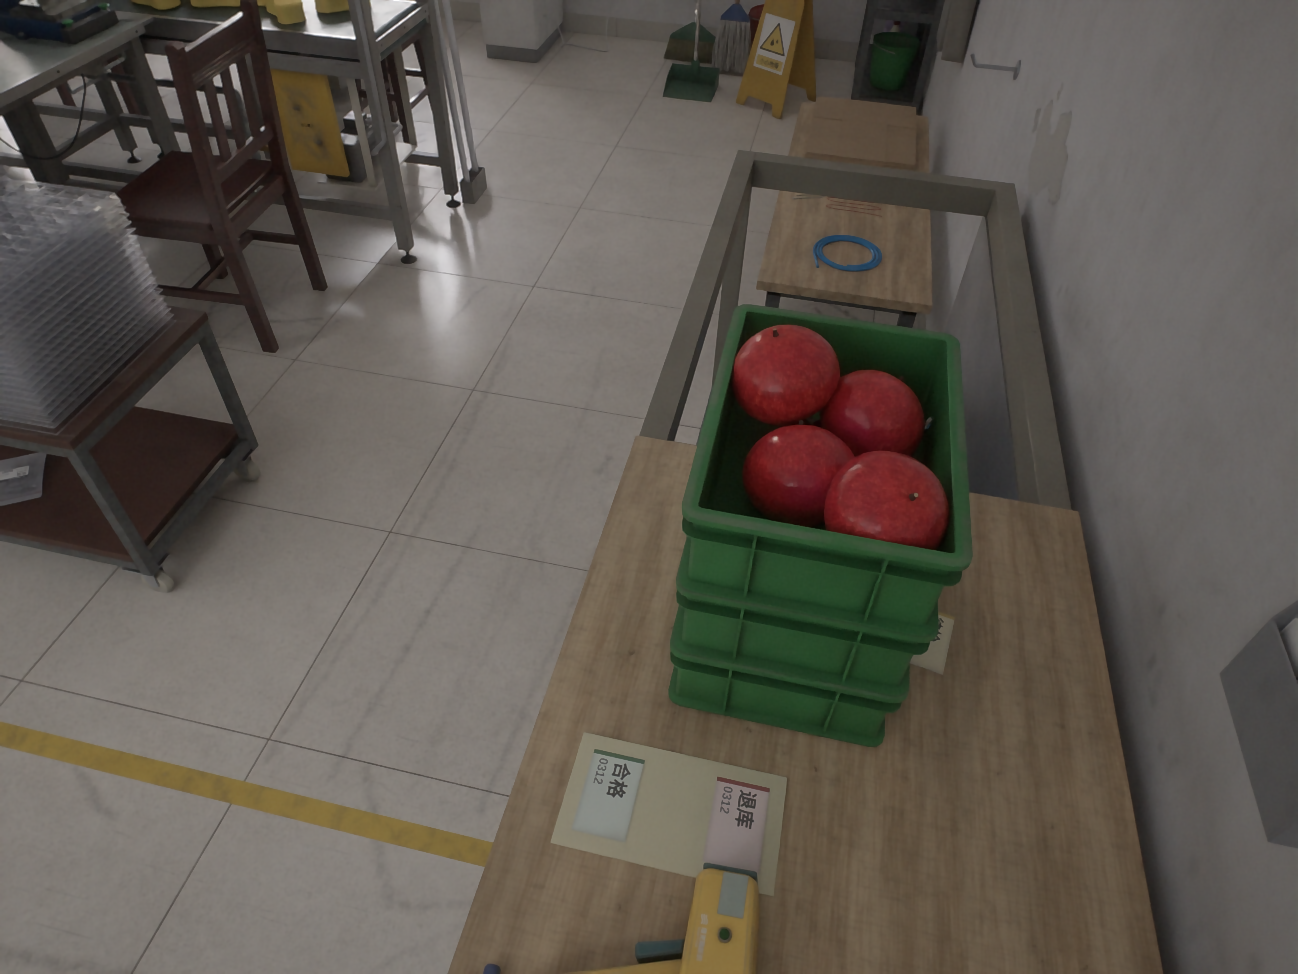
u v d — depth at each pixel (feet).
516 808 2.553
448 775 5.751
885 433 2.488
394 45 8.998
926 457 2.662
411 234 10.098
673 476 3.561
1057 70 5.483
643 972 2.124
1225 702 2.397
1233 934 2.181
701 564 2.296
